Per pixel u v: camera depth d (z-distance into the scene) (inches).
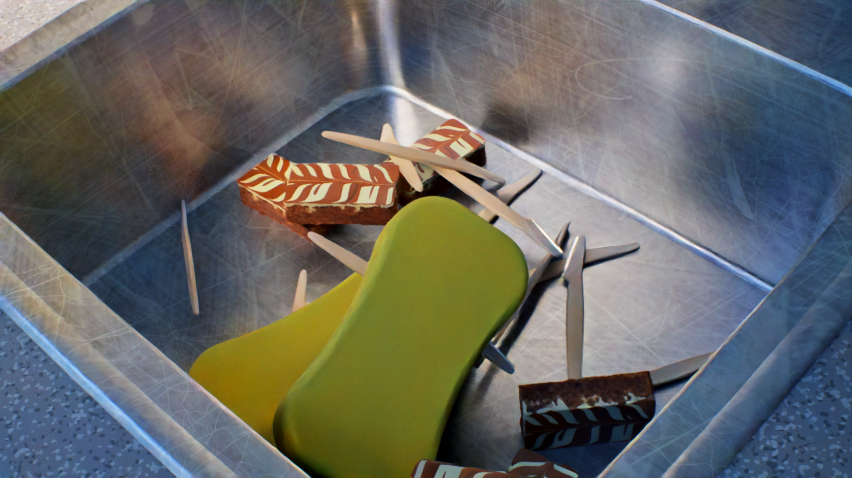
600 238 32.16
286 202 31.92
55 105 29.98
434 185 33.64
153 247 33.76
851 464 18.61
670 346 29.27
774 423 19.38
